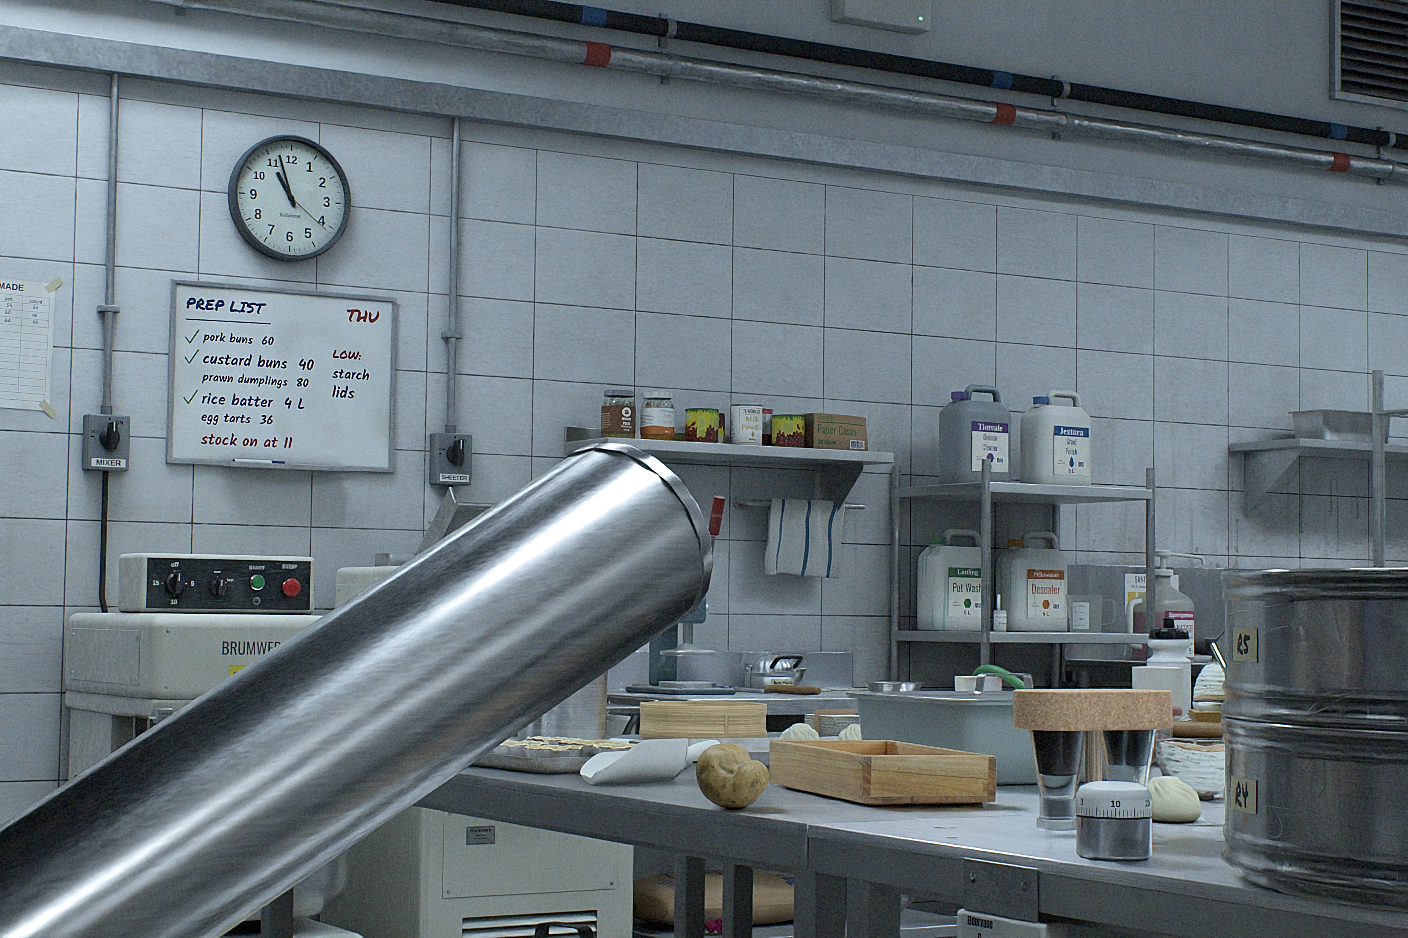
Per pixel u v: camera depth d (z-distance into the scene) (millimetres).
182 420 5769
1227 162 7542
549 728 3617
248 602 5296
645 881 6016
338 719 332
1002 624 6568
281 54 5951
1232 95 7566
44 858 299
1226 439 7486
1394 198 7910
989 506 6444
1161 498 7339
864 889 2269
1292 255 7665
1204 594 7378
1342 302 7768
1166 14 7441
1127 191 7262
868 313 6817
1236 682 1835
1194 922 1848
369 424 6014
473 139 6208
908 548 6849
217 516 5811
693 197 6539
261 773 321
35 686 5570
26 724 5555
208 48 5856
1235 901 1811
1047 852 2056
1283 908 1768
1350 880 1685
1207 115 7438
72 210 5666
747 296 6612
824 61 6744
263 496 5873
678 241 6508
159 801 311
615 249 6407
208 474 5805
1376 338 7838
